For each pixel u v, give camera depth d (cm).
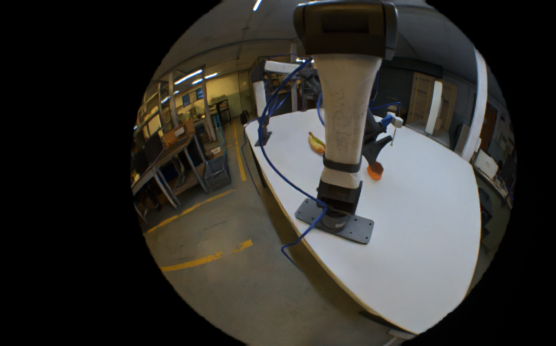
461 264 11.4
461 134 131.6
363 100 10.8
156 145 58.3
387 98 336.3
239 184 147.9
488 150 112.1
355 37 6.1
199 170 133.6
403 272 17.7
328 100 11.9
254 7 36.4
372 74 8.6
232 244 82.7
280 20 88.3
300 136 73.4
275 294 55.0
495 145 83.9
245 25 71.5
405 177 44.9
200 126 375.3
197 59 91.0
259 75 46.6
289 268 75.6
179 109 250.8
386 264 20.4
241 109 484.5
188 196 114.2
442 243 20.4
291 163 51.1
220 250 73.6
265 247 87.9
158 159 56.4
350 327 32.3
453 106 121.7
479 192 47.4
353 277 19.0
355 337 22.2
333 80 10.0
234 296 42.1
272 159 53.4
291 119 104.5
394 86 298.7
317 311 46.6
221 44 94.8
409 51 154.4
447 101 128.4
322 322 38.0
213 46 84.9
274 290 57.8
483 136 119.9
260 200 130.2
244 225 102.1
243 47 154.4
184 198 108.9
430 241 22.3
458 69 93.0
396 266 19.5
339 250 24.4
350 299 54.6
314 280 68.9
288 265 77.7
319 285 65.5
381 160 54.4
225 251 74.7
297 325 33.9
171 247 41.9
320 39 7.0
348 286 17.3
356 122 12.7
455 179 42.5
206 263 56.1
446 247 18.8
